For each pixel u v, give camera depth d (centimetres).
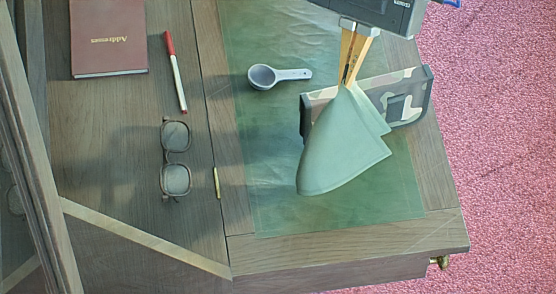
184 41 179.5
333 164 156.3
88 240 140.8
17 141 76.2
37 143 82.4
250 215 163.6
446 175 167.5
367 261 160.9
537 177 255.0
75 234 139.3
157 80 175.6
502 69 270.3
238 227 162.5
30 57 142.5
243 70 176.7
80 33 178.3
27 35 144.0
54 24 180.9
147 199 164.7
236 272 158.9
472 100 265.6
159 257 146.8
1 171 85.9
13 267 97.5
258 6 183.3
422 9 141.4
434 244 161.6
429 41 274.3
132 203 164.3
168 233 161.9
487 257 244.5
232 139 170.2
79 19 179.7
